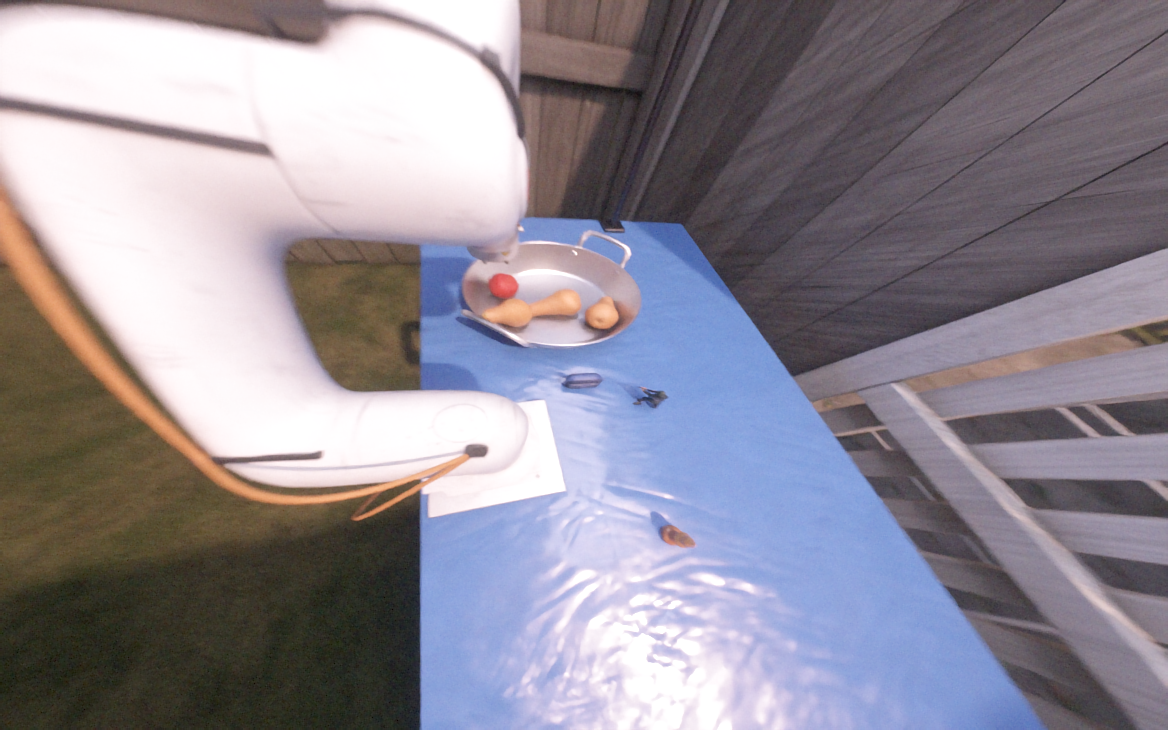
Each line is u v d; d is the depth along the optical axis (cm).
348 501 94.7
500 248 39.1
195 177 10.1
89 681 67.9
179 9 65.0
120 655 70.6
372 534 91.2
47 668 67.9
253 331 14.4
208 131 9.3
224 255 12.6
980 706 37.6
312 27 70.8
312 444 16.1
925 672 38.5
